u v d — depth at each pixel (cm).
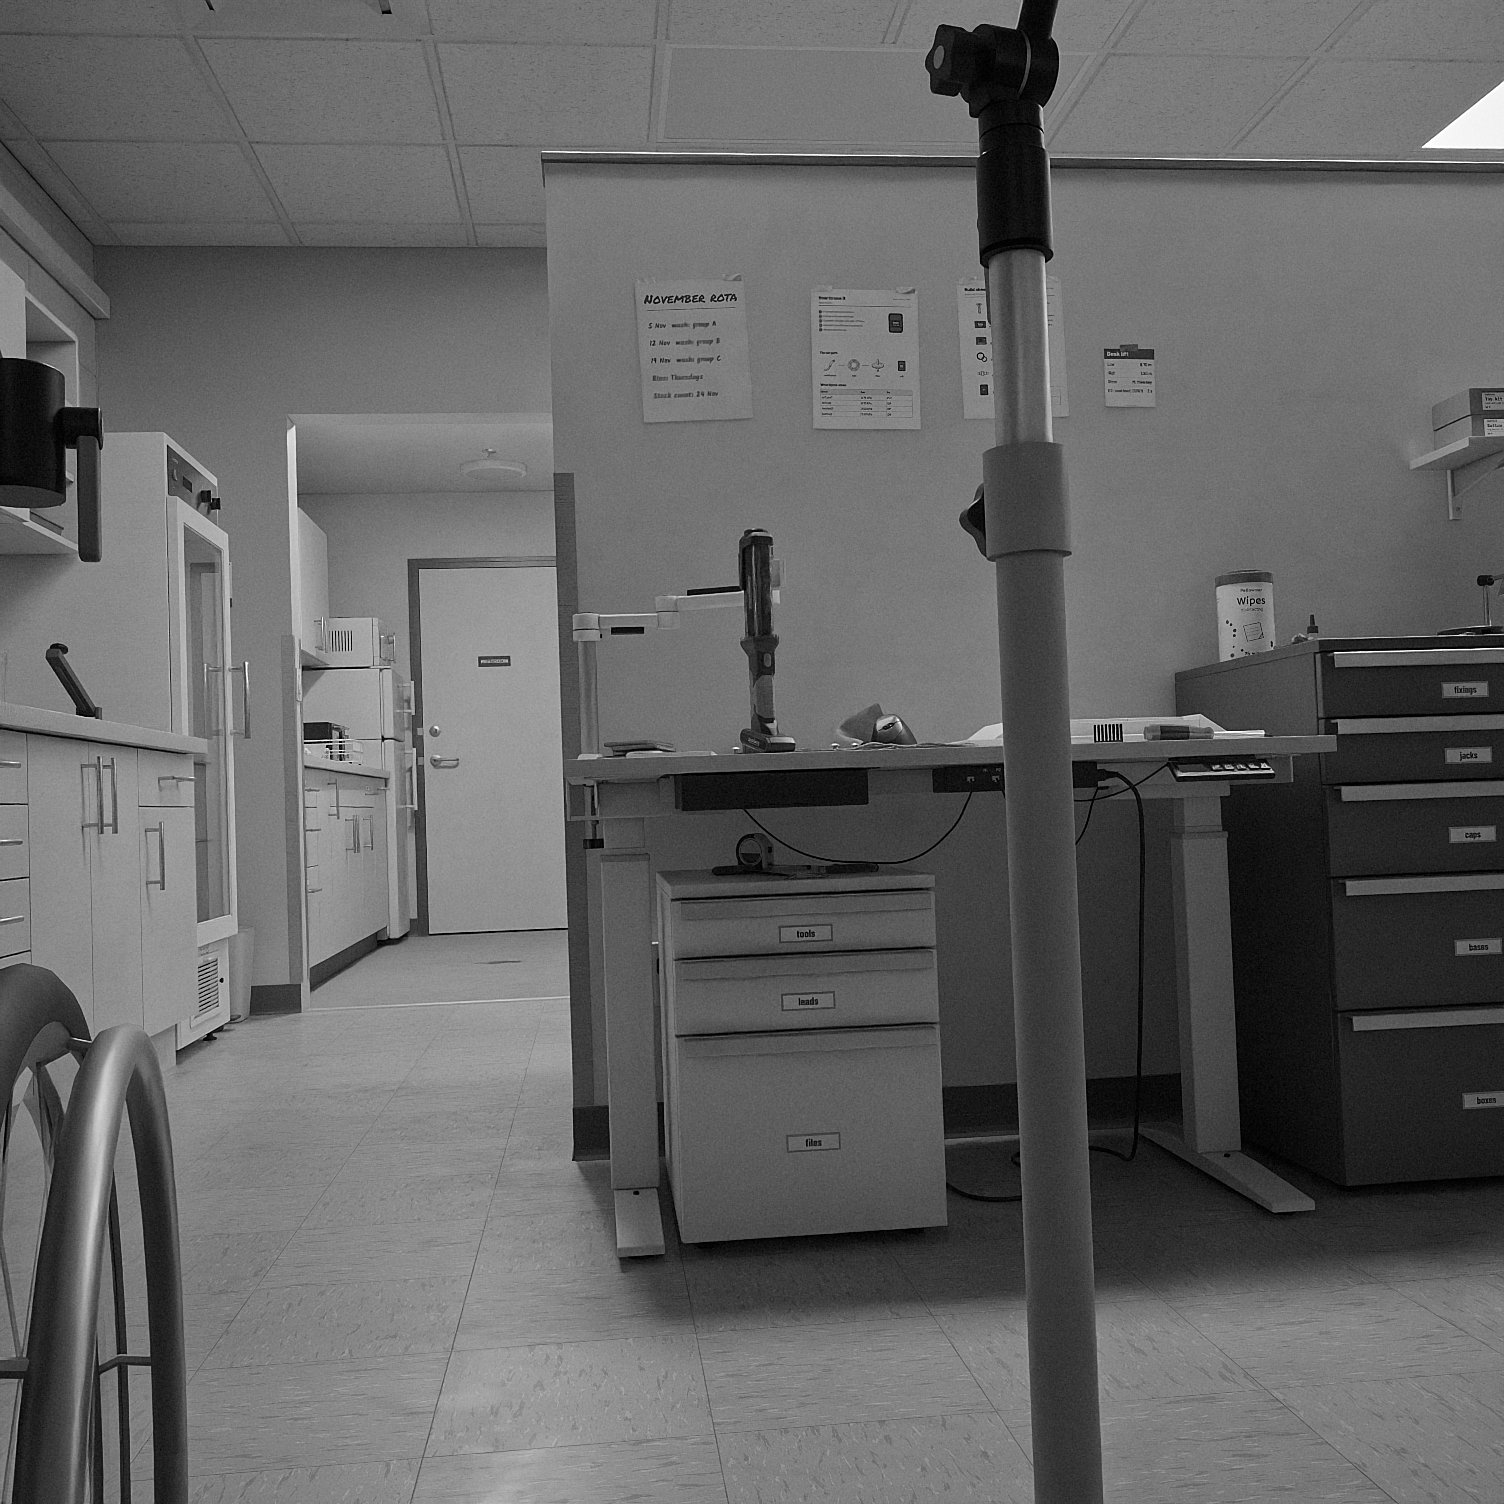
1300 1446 149.0
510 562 840.4
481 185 478.2
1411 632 303.9
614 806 243.9
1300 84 429.4
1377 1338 177.3
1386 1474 142.3
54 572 407.5
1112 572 297.6
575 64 403.0
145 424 516.9
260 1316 199.6
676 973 218.8
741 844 260.1
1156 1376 168.2
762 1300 198.8
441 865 830.1
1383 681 239.5
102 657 408.0
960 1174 261.6
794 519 291.2
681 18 381.5
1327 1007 239.5
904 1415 160.0
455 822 831.8
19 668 405.6
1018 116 83.4
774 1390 168.1
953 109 439.4
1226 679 273.7
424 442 726.7
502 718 836.7
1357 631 302.6
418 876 828.6
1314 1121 245.2
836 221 294.3
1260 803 261.3
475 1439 157.8
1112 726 232.1
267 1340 190.2
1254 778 223.6
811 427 292.2
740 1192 218.6
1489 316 308.2
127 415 516.4
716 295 291.1
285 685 518.6
